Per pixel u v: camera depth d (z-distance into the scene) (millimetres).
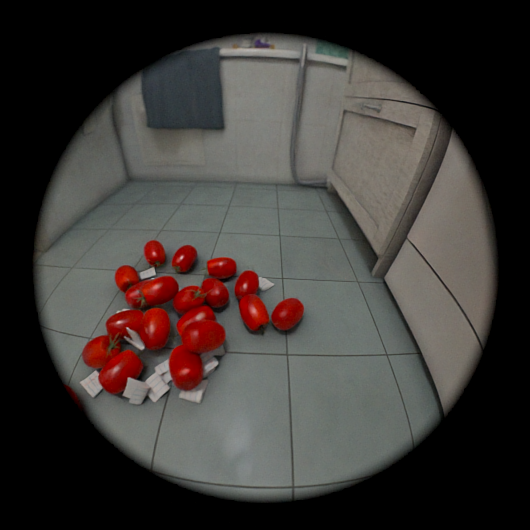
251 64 693
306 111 808
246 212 779
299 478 233
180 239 627
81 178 689
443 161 313
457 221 293
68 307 412
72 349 341
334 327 420
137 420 273
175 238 630
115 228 663
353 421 291
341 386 332
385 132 460
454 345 286
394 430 277
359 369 355
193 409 296
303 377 343
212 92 744
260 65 695
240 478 231
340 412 301
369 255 613
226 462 246
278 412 300
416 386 328
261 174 997
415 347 388
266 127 856
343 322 430
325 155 929
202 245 609
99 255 553
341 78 713
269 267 550
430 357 336
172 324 406
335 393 323
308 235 679
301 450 262
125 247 586
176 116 789
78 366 319
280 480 231
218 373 341
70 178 631
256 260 569
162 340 337
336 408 306
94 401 281
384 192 476
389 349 385
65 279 475
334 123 834
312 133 867
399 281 450
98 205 795
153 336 327
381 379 341
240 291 427
